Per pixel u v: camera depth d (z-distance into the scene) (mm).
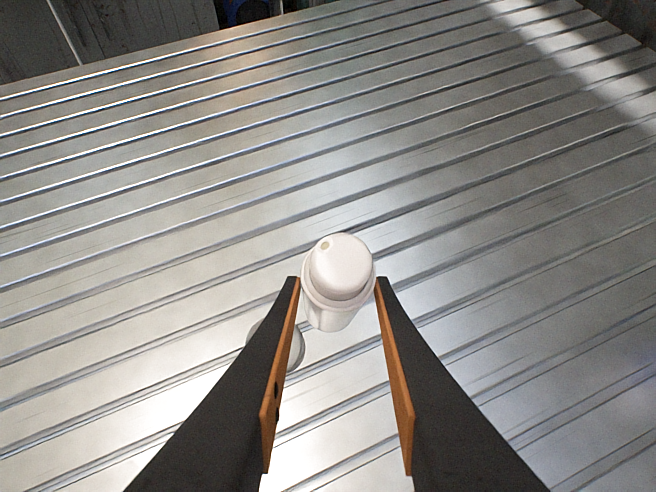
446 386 92
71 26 1617
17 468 374
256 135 603
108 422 393
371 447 378
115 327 445
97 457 377
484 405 395
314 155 587
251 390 91
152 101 649
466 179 549
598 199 528
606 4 814
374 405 397
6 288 480
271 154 581
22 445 393
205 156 582
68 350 432
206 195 543
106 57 1745
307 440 381
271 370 100
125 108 641
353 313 163
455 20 757
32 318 453
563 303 464
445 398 87
